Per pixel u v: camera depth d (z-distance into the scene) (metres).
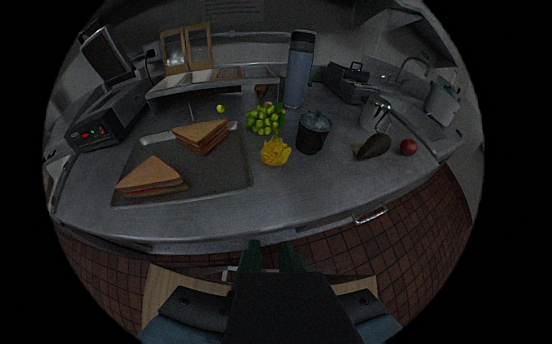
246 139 0.368
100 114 0.270
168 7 0.359
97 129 0.275
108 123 0.287
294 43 0.331
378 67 0.681
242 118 0.441
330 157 0.330
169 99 0.506
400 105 0.827
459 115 0.901
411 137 0.419
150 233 0.192
